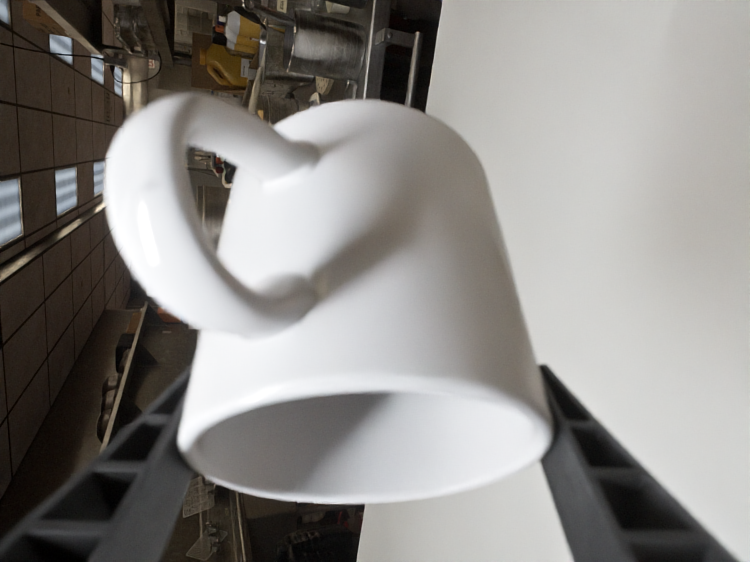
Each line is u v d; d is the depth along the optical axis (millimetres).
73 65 6446
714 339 343
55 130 5695
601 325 437
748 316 323
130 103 11012
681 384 365
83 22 2819
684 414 362
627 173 416
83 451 4661
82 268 6655
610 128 434
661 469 379
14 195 4471
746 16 329
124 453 99
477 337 86
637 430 400
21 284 4259
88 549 82
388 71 2666
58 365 5553
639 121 406
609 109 435
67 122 6221
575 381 465
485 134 620
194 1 11956
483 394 80
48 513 84
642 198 401
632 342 406
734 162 334
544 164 514
